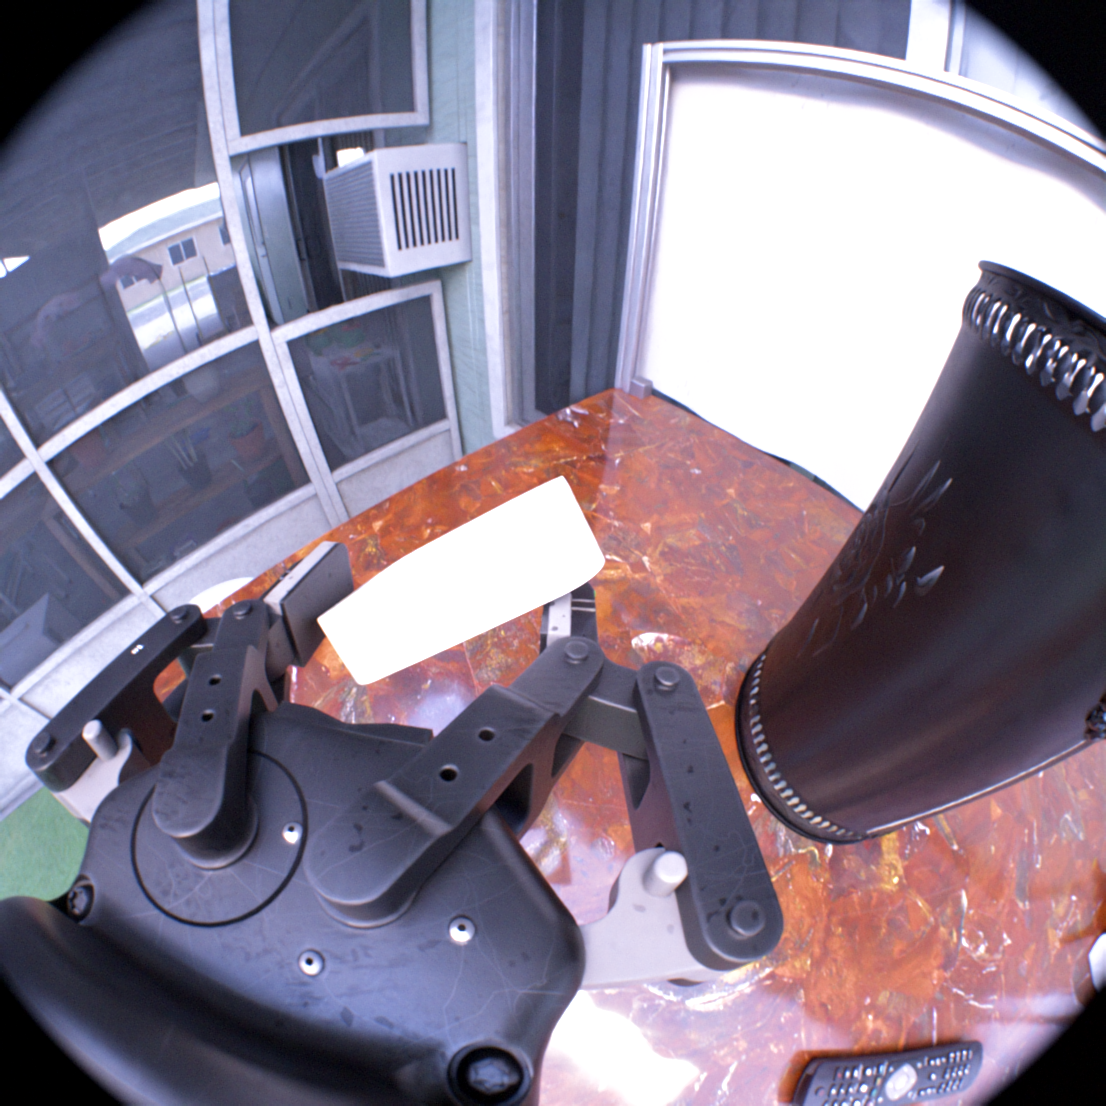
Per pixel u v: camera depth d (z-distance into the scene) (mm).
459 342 1312
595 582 417
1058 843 180
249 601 90
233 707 57
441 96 695
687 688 79
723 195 403
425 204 832
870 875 222
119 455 759
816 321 420
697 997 181
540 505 96
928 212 244
